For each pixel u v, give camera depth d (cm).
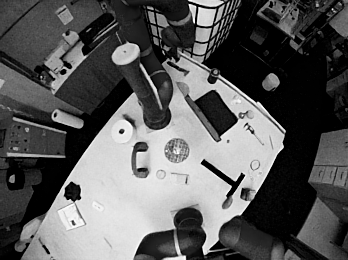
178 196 75.4
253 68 191.8
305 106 169.4
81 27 118.2
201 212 71.7
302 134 157.0
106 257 61.9
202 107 82.2
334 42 216.9
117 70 173.4
